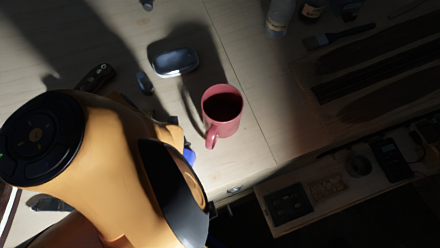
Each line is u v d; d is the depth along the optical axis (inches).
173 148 10.69
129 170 8.20
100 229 7.93
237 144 22.78
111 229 7.89
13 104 23.59
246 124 23.38
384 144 34.22
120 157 8.16
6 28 25.96
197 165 22.14
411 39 25.87
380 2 27.86
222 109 23.64
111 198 7.78
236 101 21.80
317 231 59.72
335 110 23.44
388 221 60.75
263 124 23.41
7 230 20.24
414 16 26.70
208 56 25.54
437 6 26.99
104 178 7.71
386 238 59.63
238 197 34.35
